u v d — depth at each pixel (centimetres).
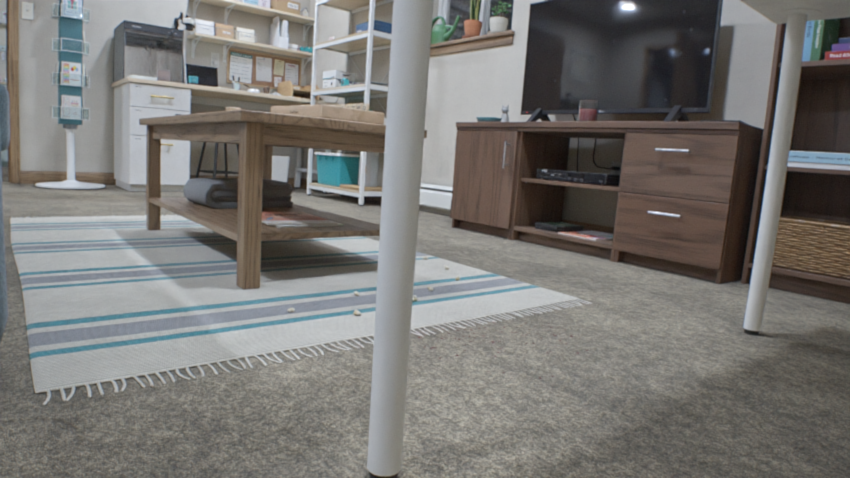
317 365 90.9
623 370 98.1
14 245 164.4
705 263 187.2
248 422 70.0
